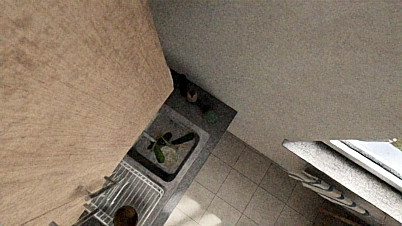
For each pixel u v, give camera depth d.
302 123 0.792
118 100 0.346
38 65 0.170
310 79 0.523
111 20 0.215
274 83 0.654
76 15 0.173
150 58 0.358
